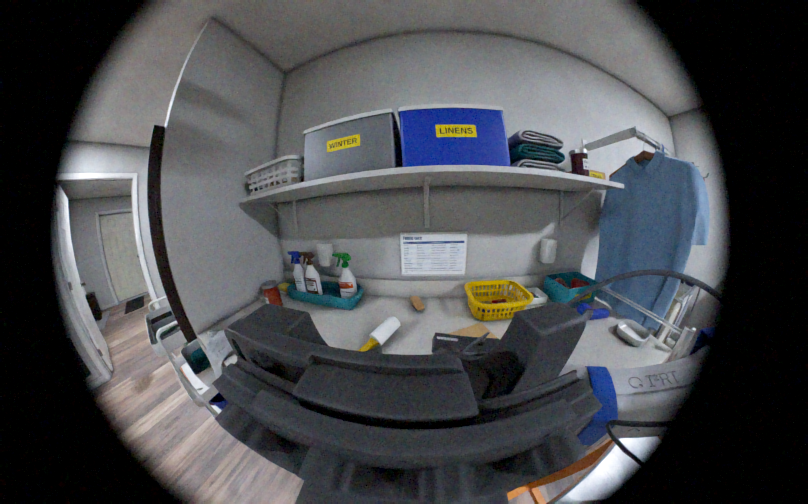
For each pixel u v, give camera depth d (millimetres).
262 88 566
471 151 379
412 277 741
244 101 491
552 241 533
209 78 268
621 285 294
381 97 627
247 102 510
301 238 832
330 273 828
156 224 233
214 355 269
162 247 254
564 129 459
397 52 559
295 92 699
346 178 438
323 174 471
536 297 544
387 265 755
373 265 769
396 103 621
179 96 186
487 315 521
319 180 456
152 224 217
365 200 725
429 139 396
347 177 437
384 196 706
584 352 210
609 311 278
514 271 639
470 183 561
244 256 619
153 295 621
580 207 507
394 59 571
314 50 568
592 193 472
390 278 763
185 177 314
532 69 425
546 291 540
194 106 264
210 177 424
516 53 422
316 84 669
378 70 599
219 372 242
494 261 654
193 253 365
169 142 217
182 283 305
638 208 218
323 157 462
